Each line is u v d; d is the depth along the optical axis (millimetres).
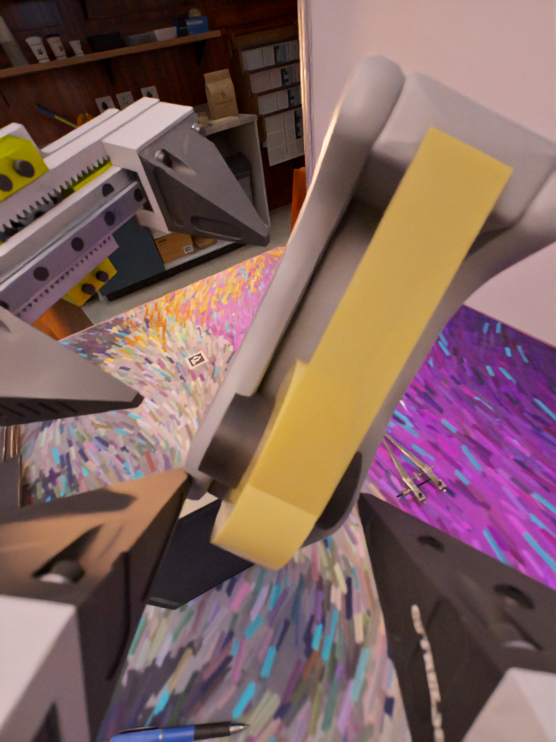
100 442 525
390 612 76
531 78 401
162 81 2275
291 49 2514
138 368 642
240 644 321
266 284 794
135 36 1915
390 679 289
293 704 287
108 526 64
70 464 503
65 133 2163
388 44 526
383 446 446
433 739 54
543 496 374
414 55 501
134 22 2033
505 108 436
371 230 98
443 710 52
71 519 64
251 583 356
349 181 75
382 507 96
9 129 118
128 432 531
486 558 73
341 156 69
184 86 2357
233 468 90
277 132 2606
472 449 425
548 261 476
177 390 582
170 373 617
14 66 1797
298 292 96
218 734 275
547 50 378
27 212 120
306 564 361
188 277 2566
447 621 55
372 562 89
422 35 479
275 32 2443
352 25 563
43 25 1852
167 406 559
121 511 70
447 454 425
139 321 762
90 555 58
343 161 70
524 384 483
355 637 312
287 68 2510
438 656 57
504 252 73
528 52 392
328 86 667
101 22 1965
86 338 744
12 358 91
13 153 109
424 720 58
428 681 58
